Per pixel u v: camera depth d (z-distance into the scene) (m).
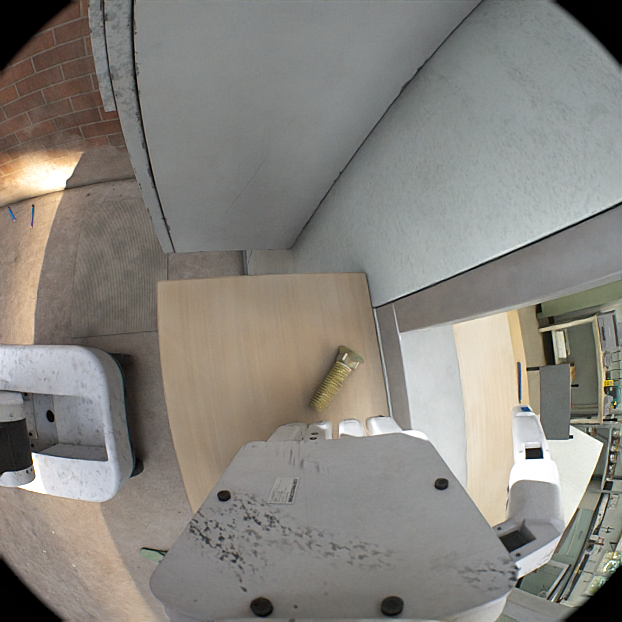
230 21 0.087
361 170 0.245
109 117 0.640
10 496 0.445
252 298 0.212
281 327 0.216
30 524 0.452
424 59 0.126
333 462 0.083
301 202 0.335
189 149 0.199
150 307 0.991
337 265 0.318
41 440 0.529
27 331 0.723
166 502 0.830
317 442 0.099
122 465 0.569
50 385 0.496
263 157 0.236
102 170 0.902
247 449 0.096
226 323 0.200
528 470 0.056
